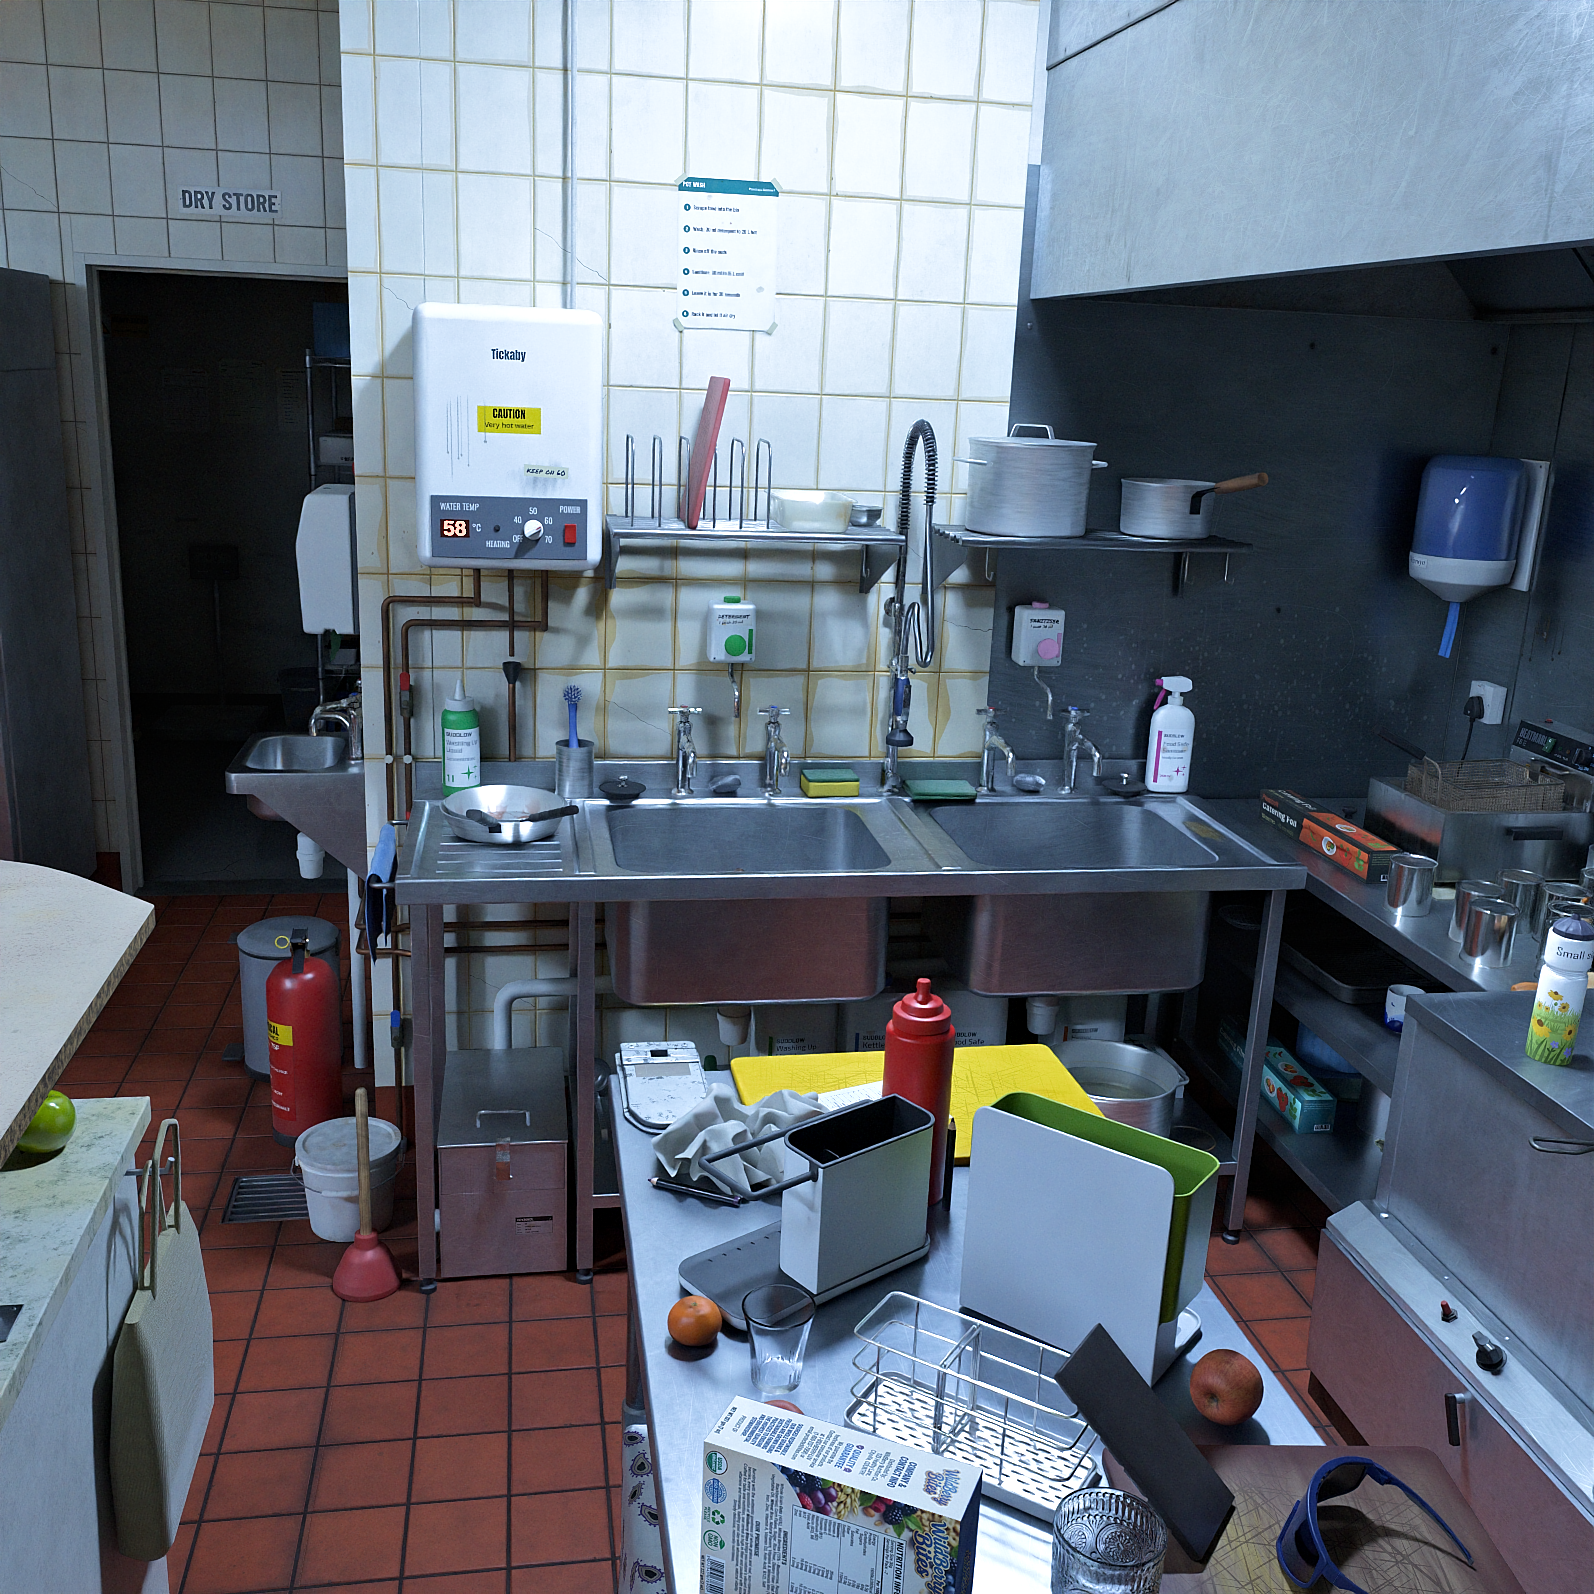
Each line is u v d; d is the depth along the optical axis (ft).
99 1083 12.800
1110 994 10.633
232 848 18.853
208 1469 8.474
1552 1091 7.047
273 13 15.048
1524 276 10.808
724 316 10.758
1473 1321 7.366
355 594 10.979
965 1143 6.181
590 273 10.536
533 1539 8.078
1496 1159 7.396
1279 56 7.439
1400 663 12.390
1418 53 6.294
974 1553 3.771
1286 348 11.528
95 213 15.247
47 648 15.060
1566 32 5.409
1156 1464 4.140
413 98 10.051
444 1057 11.611
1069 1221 4.828
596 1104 11.270
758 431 11.017
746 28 10.293
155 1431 6.084
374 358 10.434
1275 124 7.484
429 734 11.181
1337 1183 10.468
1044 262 10.782
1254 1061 10.758
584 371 9.758
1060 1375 4.141
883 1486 3.657
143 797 20.777
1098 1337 4.332
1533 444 11.523
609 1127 11.062
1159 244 8.845
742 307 10.763
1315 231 7.116
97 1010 5.092
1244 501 11.793
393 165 10.138
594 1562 7.942
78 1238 5.569
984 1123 4.951
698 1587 3.934
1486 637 12.098
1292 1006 10.843
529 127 10.225
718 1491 3.803
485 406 9.711
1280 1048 11.908
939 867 9.996
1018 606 11.566
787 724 11.638
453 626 11.013
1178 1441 4.255
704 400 10.894
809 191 10.640
